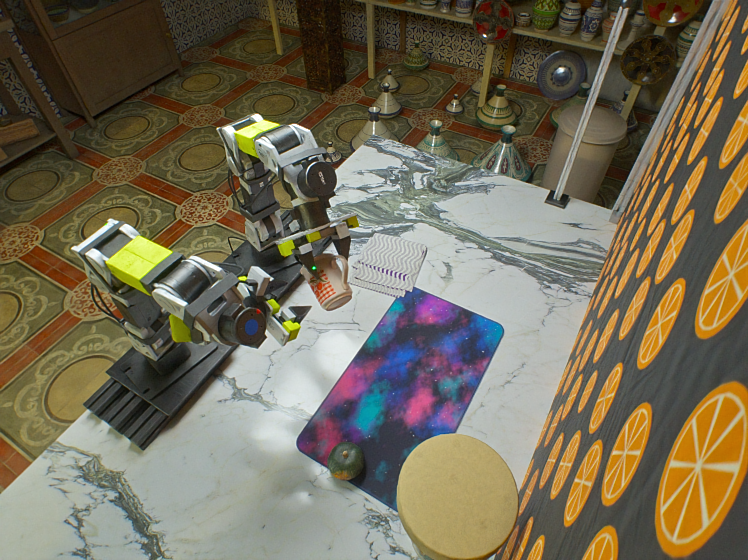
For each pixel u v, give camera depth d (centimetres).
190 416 101.1
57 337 212.8
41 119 299.4
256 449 96.2
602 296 95.1
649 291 50.9
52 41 281.8
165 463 94.6
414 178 153.5
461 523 61.2
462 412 100.3
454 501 62.9
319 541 84.9
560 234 135.4
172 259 69.1
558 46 332.3
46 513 88.6
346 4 393.9
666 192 69.7
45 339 212.1
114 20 309.1
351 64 383.5
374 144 166.6
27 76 262.7
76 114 341.0
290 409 101.8
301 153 77.9
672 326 36.4
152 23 333.8
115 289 76.6
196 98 352.2
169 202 273.4
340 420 99.7
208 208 269.2
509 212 141.9
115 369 103.7
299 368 108.3
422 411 100.7
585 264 127.7
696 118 71.4
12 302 226.7
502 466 65.8
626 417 38.1
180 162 299.1
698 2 230.2
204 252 246.3
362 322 116.5
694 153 60.0
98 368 201.9
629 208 121.7
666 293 42.9
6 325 217.7
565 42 277.6
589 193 237.2
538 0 271.4
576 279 124.3
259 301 76.8
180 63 368.4
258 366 108.9
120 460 95.1
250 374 107.5
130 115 338.3
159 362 97.9
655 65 259.7
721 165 43.0
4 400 192.6
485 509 62.2
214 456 95.4
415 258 129.0
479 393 103.4
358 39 411.1
